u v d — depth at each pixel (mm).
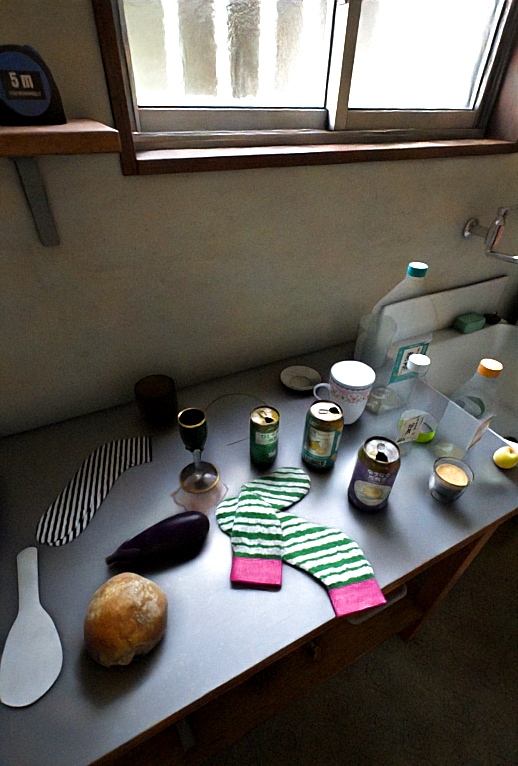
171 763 801
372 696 1076
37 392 719
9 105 397
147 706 422
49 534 574
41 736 400
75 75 496
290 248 794
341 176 754
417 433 675
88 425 764
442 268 1055
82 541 571
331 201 775
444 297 1102
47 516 598
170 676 443
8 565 540
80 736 401
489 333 1218
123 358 761
